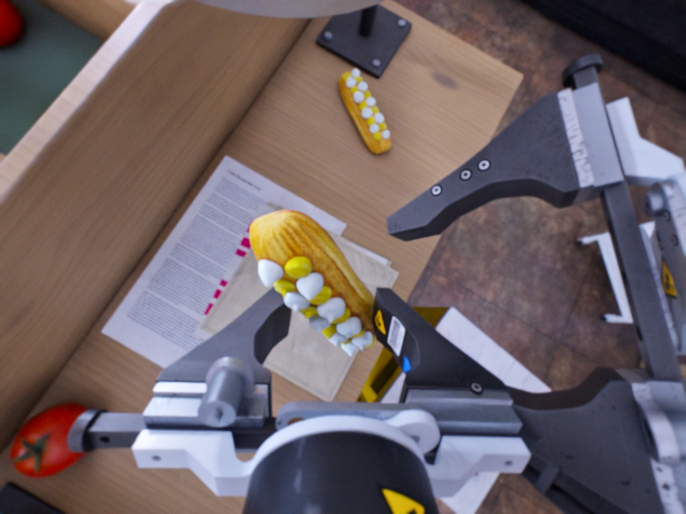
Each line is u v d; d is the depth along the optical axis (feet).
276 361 1.288
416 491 0.236
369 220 1.433
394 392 2.243
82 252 1.014
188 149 1.230
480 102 1.584
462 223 4.162
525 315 4.028
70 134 0.778
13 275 0.839
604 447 0.319
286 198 1.416
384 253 1.413
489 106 1.585
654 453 0.284
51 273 0.947
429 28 1.630
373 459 0.240
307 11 0.445
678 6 3.937
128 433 0.322
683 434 0.268
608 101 4.673
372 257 1.398
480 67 1.618
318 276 0.454
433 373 0.395
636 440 0.306
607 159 0.349
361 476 0.226
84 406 1.213
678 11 3.975
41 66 1.230
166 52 0.907
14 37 1.192
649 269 0.333
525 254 4.165
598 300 4.145
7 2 1.147
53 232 0.879
